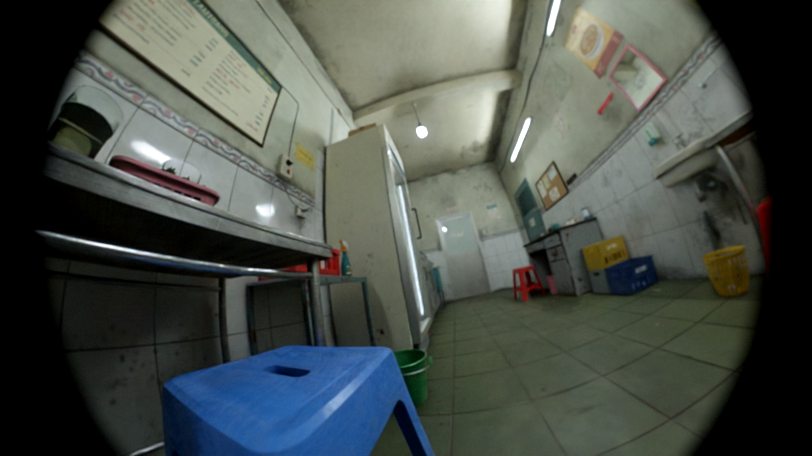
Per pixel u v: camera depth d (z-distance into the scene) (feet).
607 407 0.907
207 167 1.921
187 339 1.255
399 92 8.072
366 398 0.482
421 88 7.973
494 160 14.902
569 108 4.927
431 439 1.349
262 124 3.009
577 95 4.304
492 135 11.909
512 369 2.378
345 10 4.210
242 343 1.903
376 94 7.974
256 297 2.379
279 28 3.430
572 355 2.050
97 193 0.200
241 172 2.523
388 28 5.106
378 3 4.180
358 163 4.802
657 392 0.683
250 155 2.733
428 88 7.861
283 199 3.452
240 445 0.189
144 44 0.756
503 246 13.247
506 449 0.989
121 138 0.808
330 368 0.625
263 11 2.800
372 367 0.631
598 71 3.105
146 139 1.081
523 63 6.268
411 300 3.584
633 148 3.015
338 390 0.448
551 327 3.419
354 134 5.628
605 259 4.201
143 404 0.577
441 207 15.290
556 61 4.449
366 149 4.863
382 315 3.646
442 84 7.727
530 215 10.909
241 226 0.766
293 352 0.843
